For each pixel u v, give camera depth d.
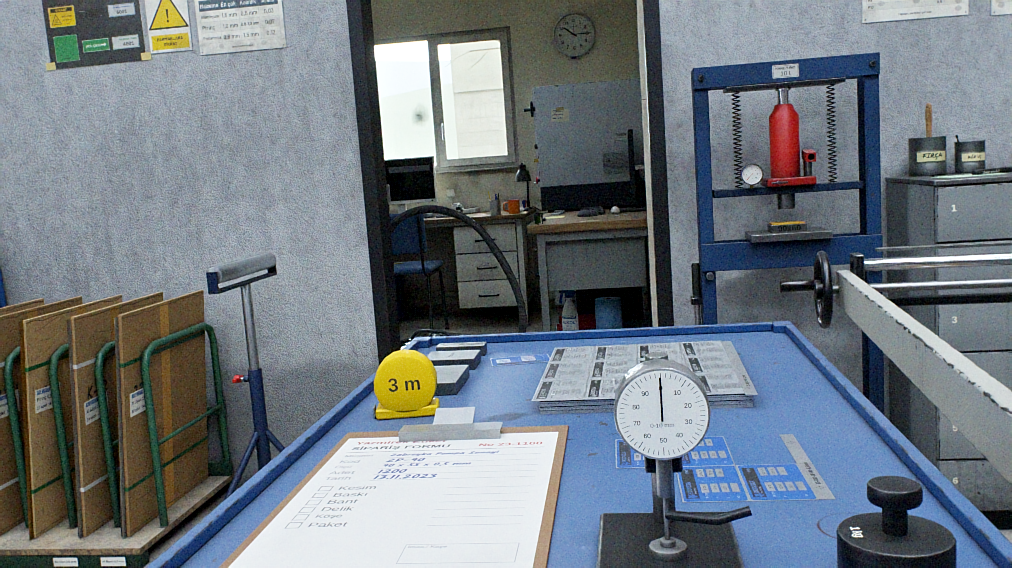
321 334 3.048
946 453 2.371
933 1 2.638
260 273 3.048
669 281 2.858
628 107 5.028
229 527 0.694
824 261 1.374
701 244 2.581
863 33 2.679
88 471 2.660
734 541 0.573
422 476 0.769
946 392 0.812
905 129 2.700
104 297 3.141
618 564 0.552
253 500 0.750
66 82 3.051
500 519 0.663
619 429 0.543
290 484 0.783
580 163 5.108
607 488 0.719
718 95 2.761
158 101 3.014
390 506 0.704
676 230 2.835
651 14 2.754
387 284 3.015
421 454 0.829
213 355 3.072
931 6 2.641
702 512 0.623
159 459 2.675
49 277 3.160
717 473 0.734
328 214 2.986
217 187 3.027
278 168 2.988
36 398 2.645
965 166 2.578
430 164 6.350
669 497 0.552
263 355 3.088
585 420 0.912
